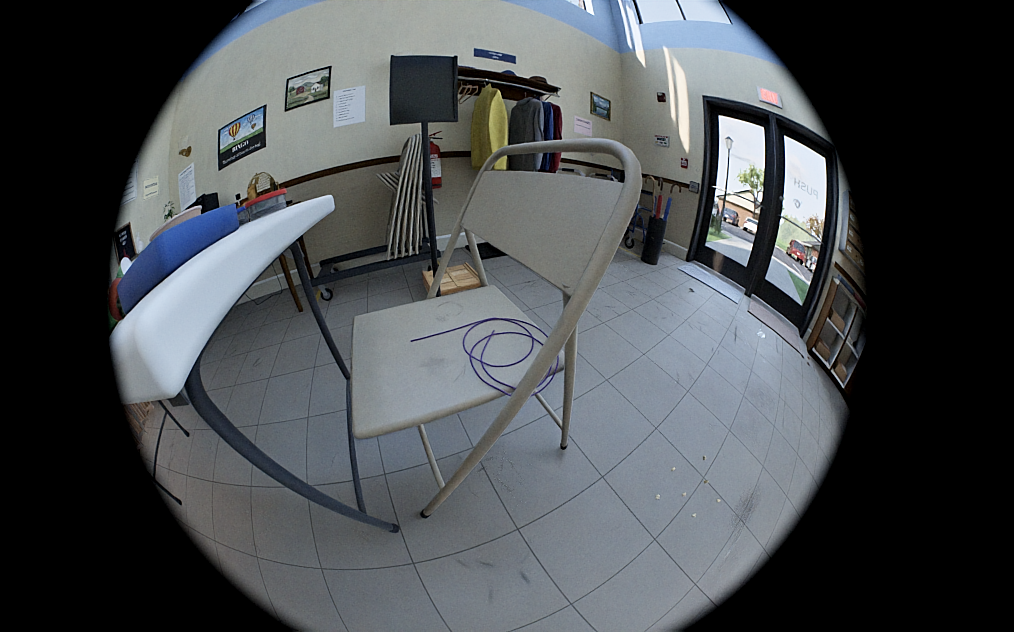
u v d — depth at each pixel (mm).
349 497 469
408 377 364
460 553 371
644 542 312
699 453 502
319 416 707
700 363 880
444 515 470
